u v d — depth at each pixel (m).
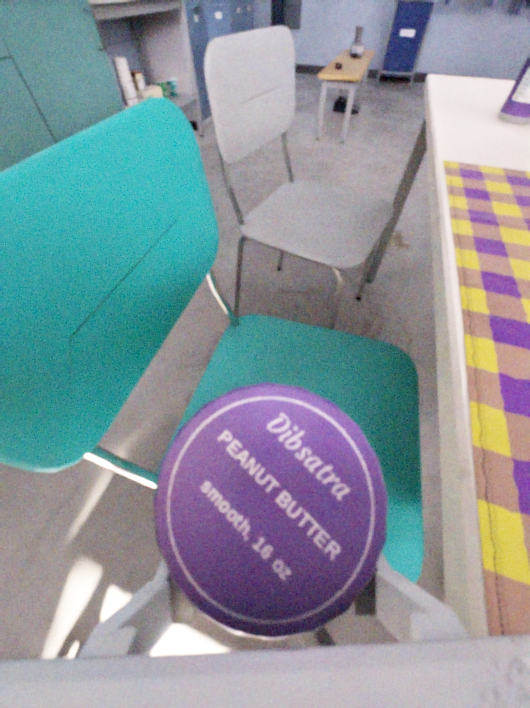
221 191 1.918
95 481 0.829
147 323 0.336
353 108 2.941
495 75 3.593
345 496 0.096
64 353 0.239
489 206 0.342
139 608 0.089
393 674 0.063
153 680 0.063
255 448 0.100
